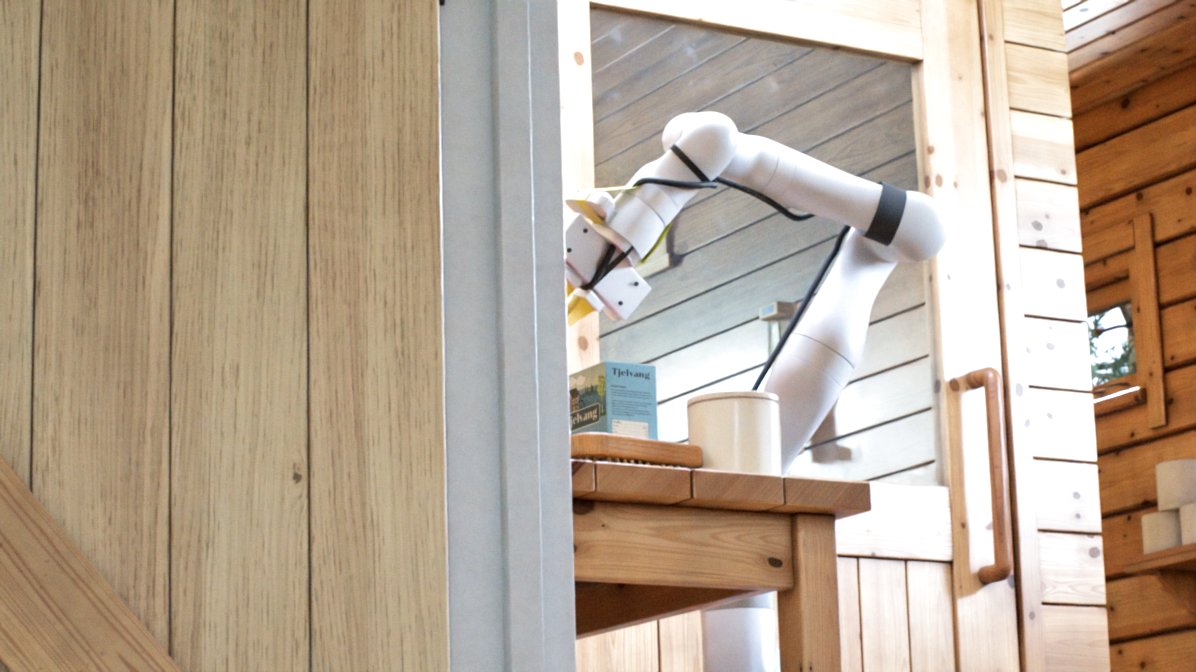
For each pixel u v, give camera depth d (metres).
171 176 2.024
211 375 1.992
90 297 1.993
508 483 2.054
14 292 1.987
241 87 2.046
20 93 2.022
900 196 3.489
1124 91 6.026
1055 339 4.536
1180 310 5.825
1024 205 4.566
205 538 1.963
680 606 2.781
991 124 4.564
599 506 2.500
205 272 2.009
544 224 2.134
